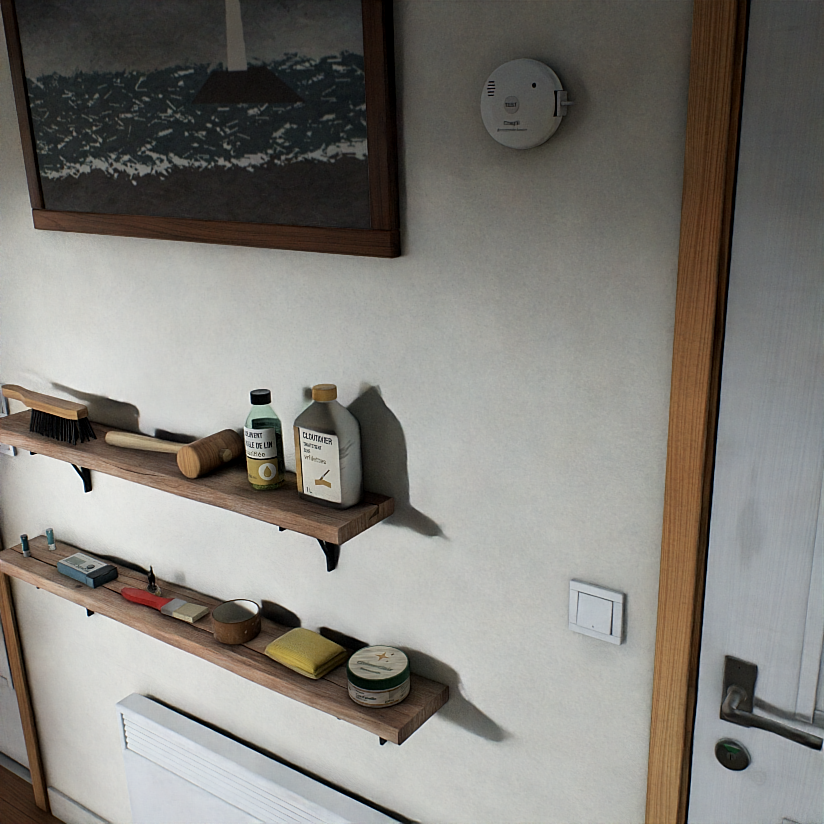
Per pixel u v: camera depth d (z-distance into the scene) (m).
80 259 1.833
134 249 1.732
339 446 1.439
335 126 1.371
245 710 1.922
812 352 1.090
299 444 1.486
